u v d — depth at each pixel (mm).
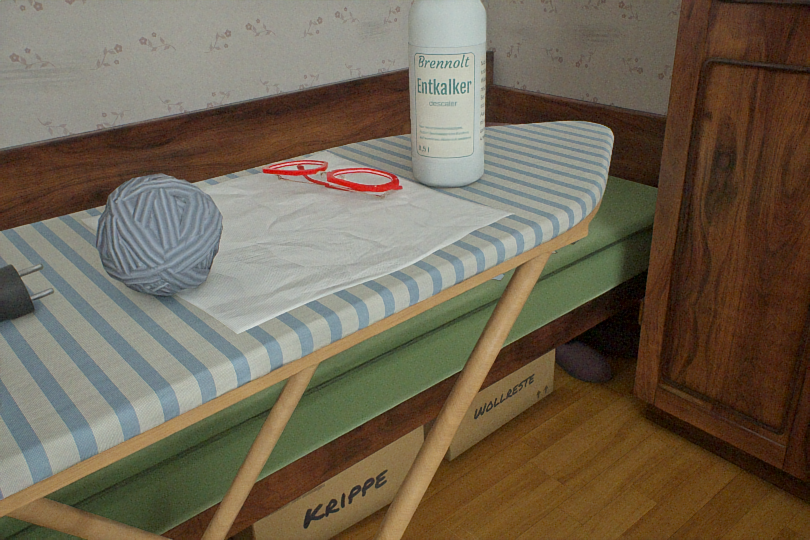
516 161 775
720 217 1396
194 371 439
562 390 1878
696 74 1339
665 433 1712
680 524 1464
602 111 2007
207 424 1096
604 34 1983
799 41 1194
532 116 2204
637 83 1954
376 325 525
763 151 1294
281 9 1819
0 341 481
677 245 1487
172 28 1661
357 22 1975
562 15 2067
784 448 1447
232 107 1763
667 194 1463
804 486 1498
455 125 675
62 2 1503
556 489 1562
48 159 1533
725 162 1354
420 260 565
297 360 484
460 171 696
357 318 504
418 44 656
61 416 405
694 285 1487
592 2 1981
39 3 1477
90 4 1537
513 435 1726
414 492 701
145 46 1635
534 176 730
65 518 662
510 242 598
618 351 2000
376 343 1281
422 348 1319
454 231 610
